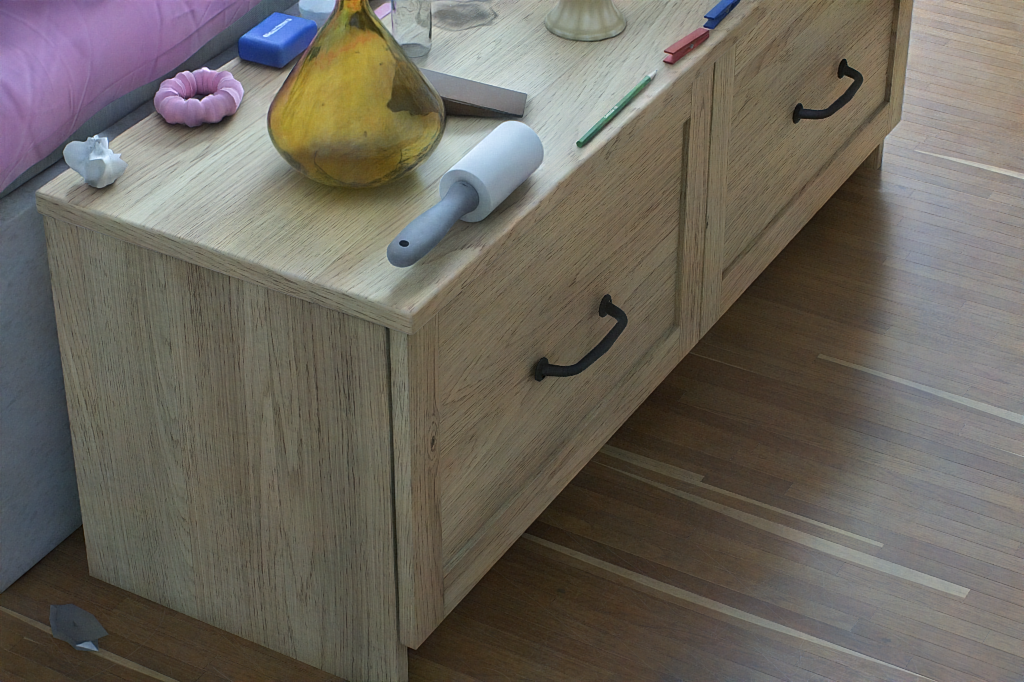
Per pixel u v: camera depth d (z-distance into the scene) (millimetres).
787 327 2687
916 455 2479
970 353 2643
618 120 2165
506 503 2211
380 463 2007
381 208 2028
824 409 2550
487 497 2173
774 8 2451
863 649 2218
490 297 2037
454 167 1991
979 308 2722
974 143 3058
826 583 2300
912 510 2399
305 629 2174
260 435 2070
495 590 2290
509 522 2215
